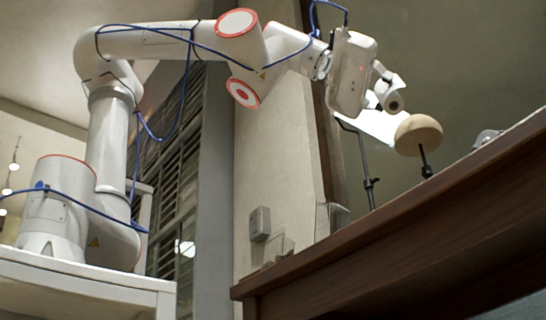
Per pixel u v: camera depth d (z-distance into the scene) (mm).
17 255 458
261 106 2137
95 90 948
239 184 2063
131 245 793
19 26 3006
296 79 1953
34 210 602
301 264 704
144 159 2931
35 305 608
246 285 809
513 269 797
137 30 829
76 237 622
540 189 446
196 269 1749
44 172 641
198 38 779
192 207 2072
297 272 726
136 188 1894
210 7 2758
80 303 585
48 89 3629
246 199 1967
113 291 502
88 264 744
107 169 834
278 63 856
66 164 658
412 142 1045
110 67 940
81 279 489
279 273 741
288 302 745
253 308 798
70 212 626
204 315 1664
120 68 969
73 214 630
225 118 2286
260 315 794
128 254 785
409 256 575
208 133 2159
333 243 660
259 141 2040
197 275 1737
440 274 794
